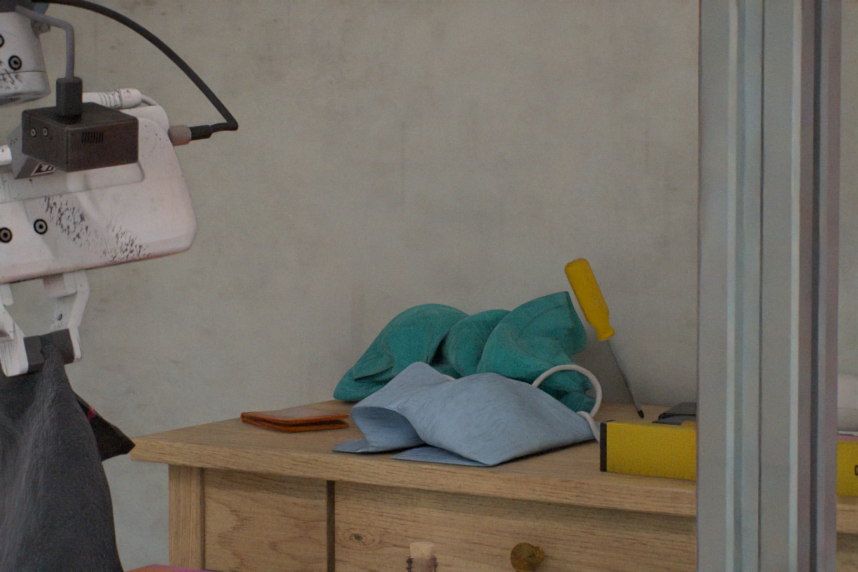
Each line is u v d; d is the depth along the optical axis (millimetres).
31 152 1163
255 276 3218
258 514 2597
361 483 2519
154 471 3336
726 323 650
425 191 3062
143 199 1256
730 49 644
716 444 654
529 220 2982
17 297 3452
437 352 2887
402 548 2496
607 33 2905
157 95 3288
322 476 2501
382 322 3112
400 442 2509
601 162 2921
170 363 3307
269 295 3208
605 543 2364
